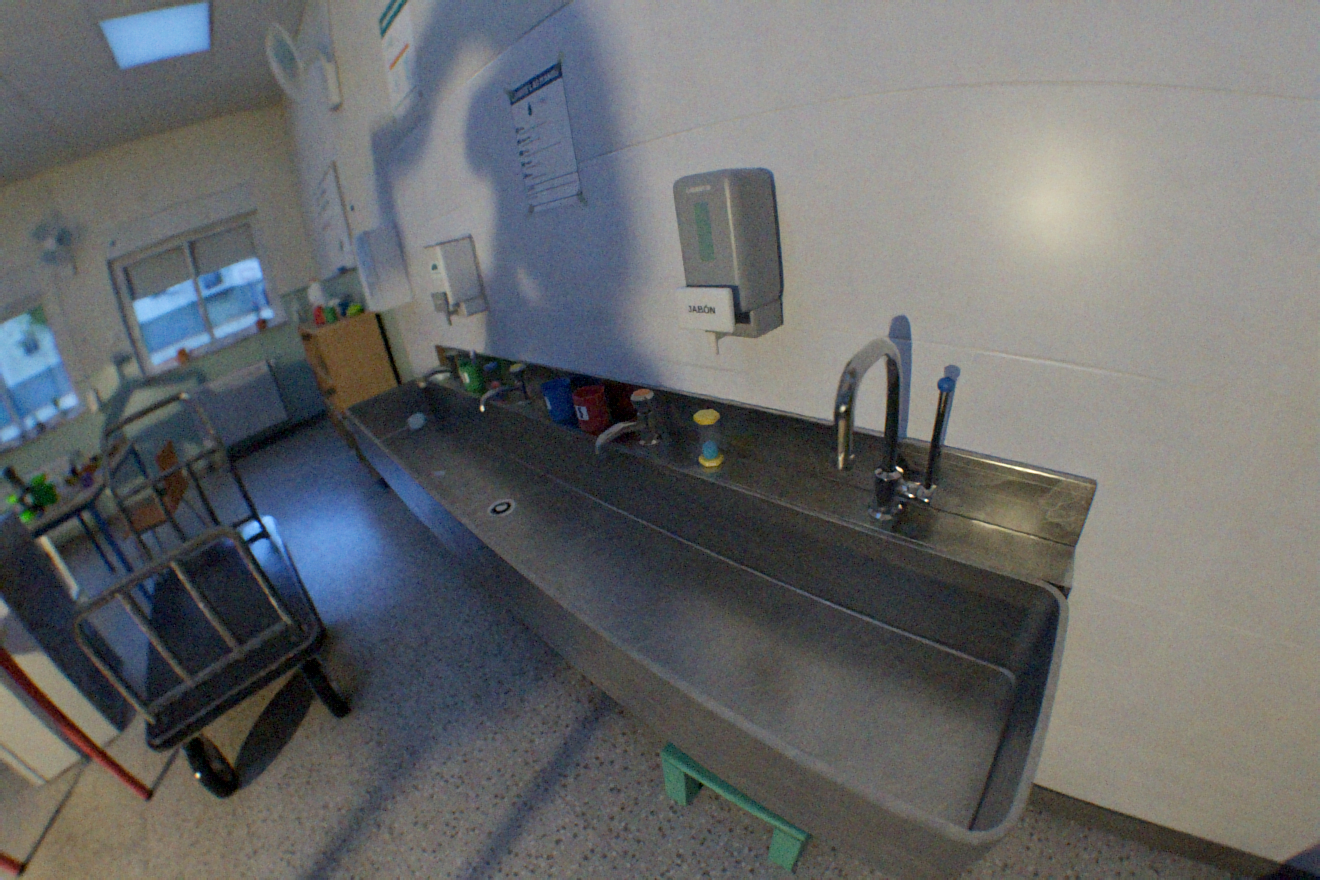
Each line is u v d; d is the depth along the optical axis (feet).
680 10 1.883
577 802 2.912
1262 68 0.544
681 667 2.134
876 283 1.899
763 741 1.234
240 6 4.656
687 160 2.278
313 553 6.278
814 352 2.259
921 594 1.917
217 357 9.916
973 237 1.536
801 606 2.360
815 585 2.372
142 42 3.904
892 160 1.622
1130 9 0.764
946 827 0.854
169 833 2.060
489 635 4.614
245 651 3.027
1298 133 0.540
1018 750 1.085
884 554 1.989
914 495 1.919
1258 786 0.950
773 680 1.980
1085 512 1.521
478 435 4.949
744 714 1.844
